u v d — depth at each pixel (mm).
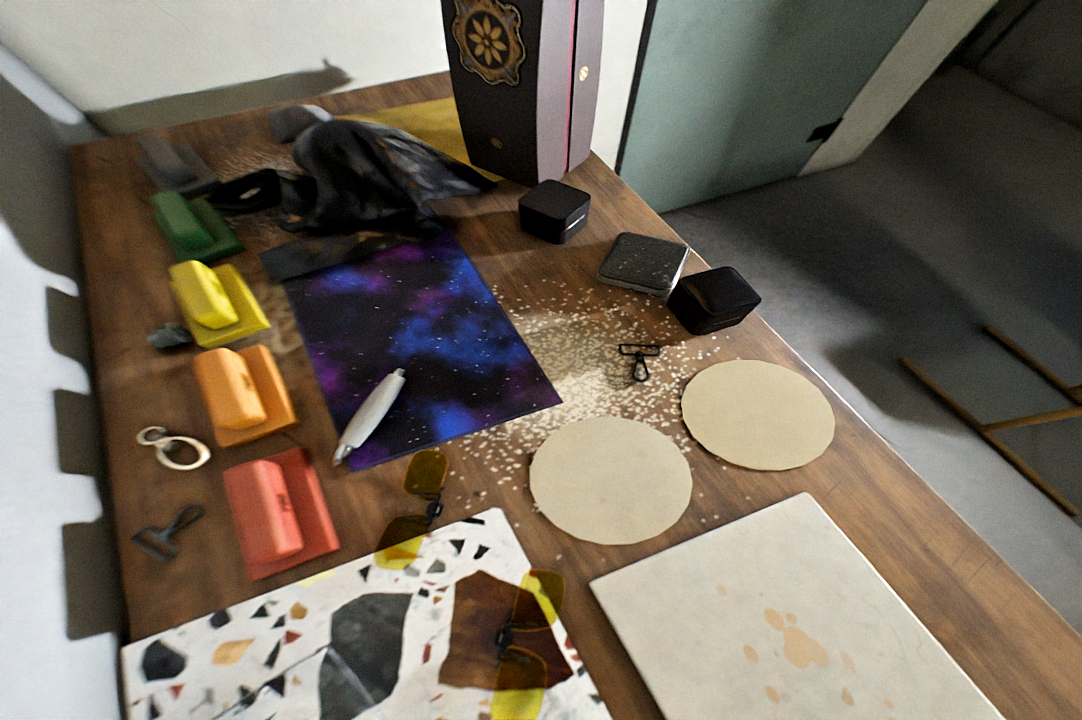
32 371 418
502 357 480
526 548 390
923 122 2049
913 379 1409
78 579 357
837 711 328
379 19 799
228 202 543
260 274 539
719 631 353
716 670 340
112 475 421
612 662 349
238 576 379
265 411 436
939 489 1242
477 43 448
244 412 402
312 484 403
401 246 557
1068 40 1928
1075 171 1884
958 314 1529
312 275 535
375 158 507
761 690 334
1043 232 1714
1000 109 2096
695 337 495
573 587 375
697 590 367
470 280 531
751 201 1799
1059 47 1960
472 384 464
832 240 1696
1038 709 335
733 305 449
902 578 378
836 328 1502
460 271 537
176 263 547
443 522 400
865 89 1483
